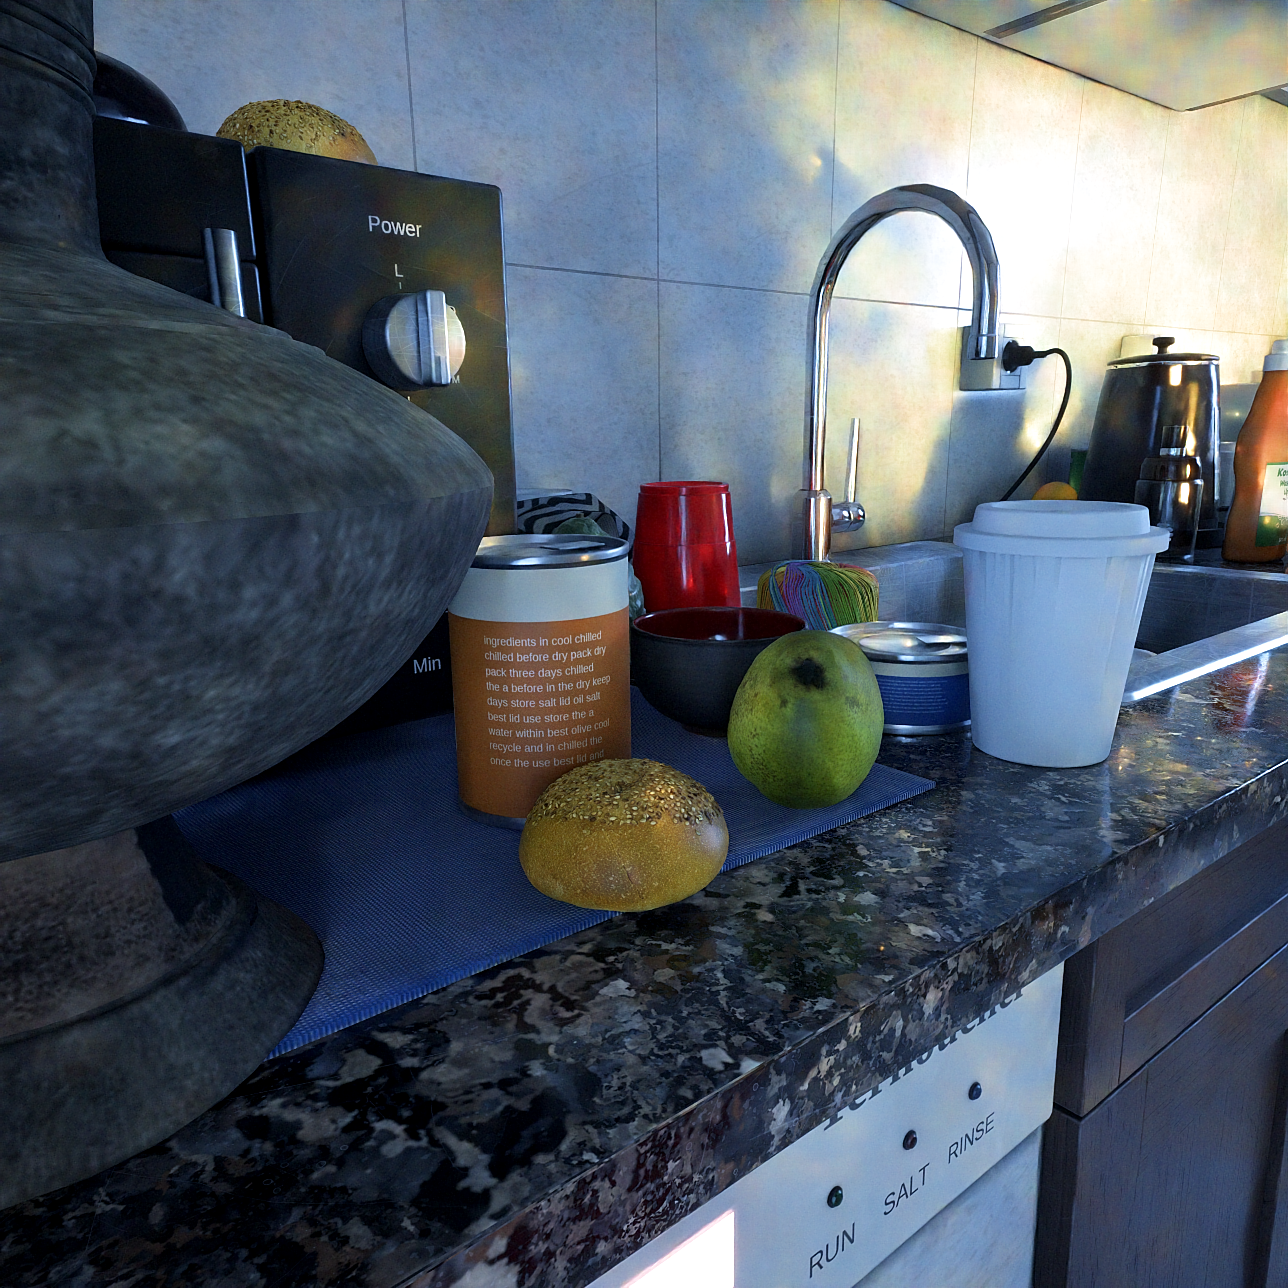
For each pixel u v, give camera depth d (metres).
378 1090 0.238
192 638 0.158
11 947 0.220
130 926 0.236
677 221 0.950
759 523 1.093
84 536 0.139
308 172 0.393
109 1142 0.212
